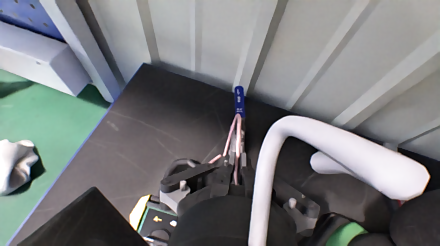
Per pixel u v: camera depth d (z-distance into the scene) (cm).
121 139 35.9
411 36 25.9
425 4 22.9
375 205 33.1
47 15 39.0
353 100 37.2
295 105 43.2
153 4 35.5
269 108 40.9
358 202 33.2
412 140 40.0
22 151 49.4
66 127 56.0
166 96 40.8
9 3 40.2
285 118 5.3
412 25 25.0
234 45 36.5
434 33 24.8
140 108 39.1
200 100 40.8
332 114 41.9
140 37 41.0
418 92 31.6
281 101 44.1
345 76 33.8
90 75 50.8
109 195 31.4
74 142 54.1
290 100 42.8
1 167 45.4
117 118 37.8
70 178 32.3
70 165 33.2
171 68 48.1
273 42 33.3
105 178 32.6
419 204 14.7
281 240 9.3
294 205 15.7
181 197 16.0
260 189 6.2
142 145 35.6
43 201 30.5
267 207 6.2
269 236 9.0
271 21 29.2
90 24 45.4
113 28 43.9
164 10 35.7
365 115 37.0
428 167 36.8
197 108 39.9
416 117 35.4
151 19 38.2
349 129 41.5
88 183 32.1
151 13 37.2
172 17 36.3
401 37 26.4
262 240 6.3
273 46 33.9
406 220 14.6
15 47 41.9
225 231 8.8
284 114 40.4
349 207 32.7
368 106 35.2
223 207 10.4
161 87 41.8
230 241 8.3
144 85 41.8
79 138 54.7
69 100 60.1
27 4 38.5
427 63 26.4
